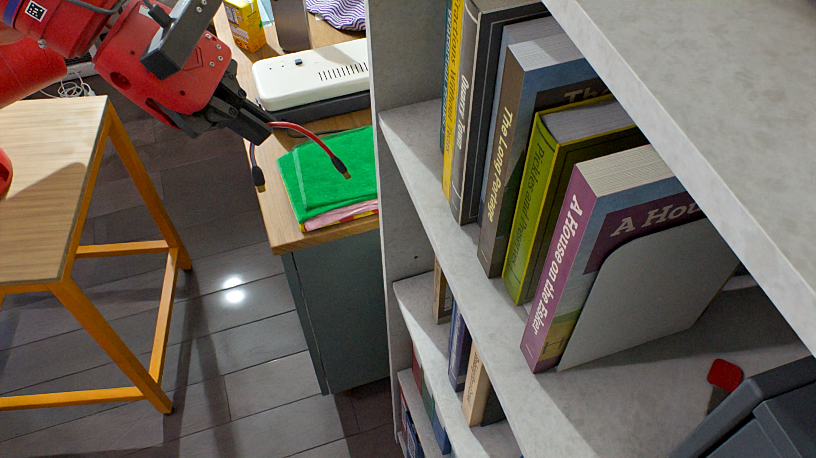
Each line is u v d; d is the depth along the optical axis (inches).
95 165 49.12
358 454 60.23
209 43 25.38
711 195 7.97
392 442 60.88
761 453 11.45
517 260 19.57
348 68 44.05
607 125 15.43
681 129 8.23
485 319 20.77
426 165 24.70
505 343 20.27
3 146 48.88
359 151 41.93
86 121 50.43
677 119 8.33
